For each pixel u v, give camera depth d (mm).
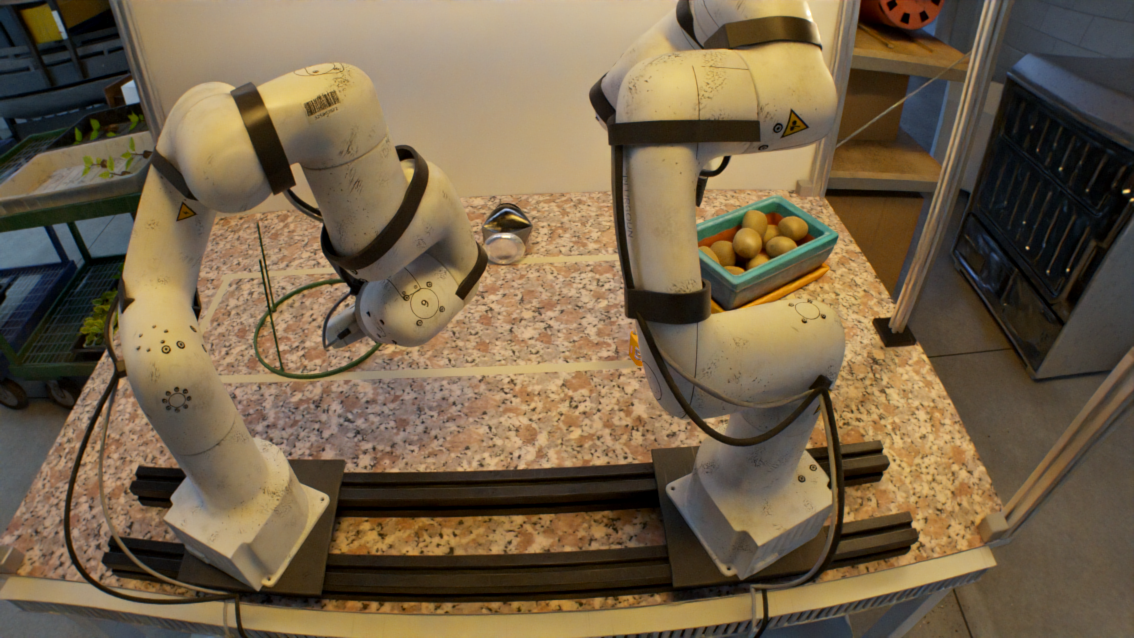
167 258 533
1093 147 1464
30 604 614
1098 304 1565
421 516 717
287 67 1054
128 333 488
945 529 660
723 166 544
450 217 571
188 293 562
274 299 1034
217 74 1046
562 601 637
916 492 707
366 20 1010
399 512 710
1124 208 1380
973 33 4220
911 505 693
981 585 1310
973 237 2175
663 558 633
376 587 611
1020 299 1891
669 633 619
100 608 604
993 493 688
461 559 635
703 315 436
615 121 456
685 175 409
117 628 809
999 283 1998
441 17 1016
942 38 4293
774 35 408
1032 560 1337
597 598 639
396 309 587
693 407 460
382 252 529
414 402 856
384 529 707
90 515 697
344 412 844
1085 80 1513
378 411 845
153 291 524
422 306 594
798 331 465
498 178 1236
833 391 846
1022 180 1813
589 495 697
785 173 1241
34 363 1680
